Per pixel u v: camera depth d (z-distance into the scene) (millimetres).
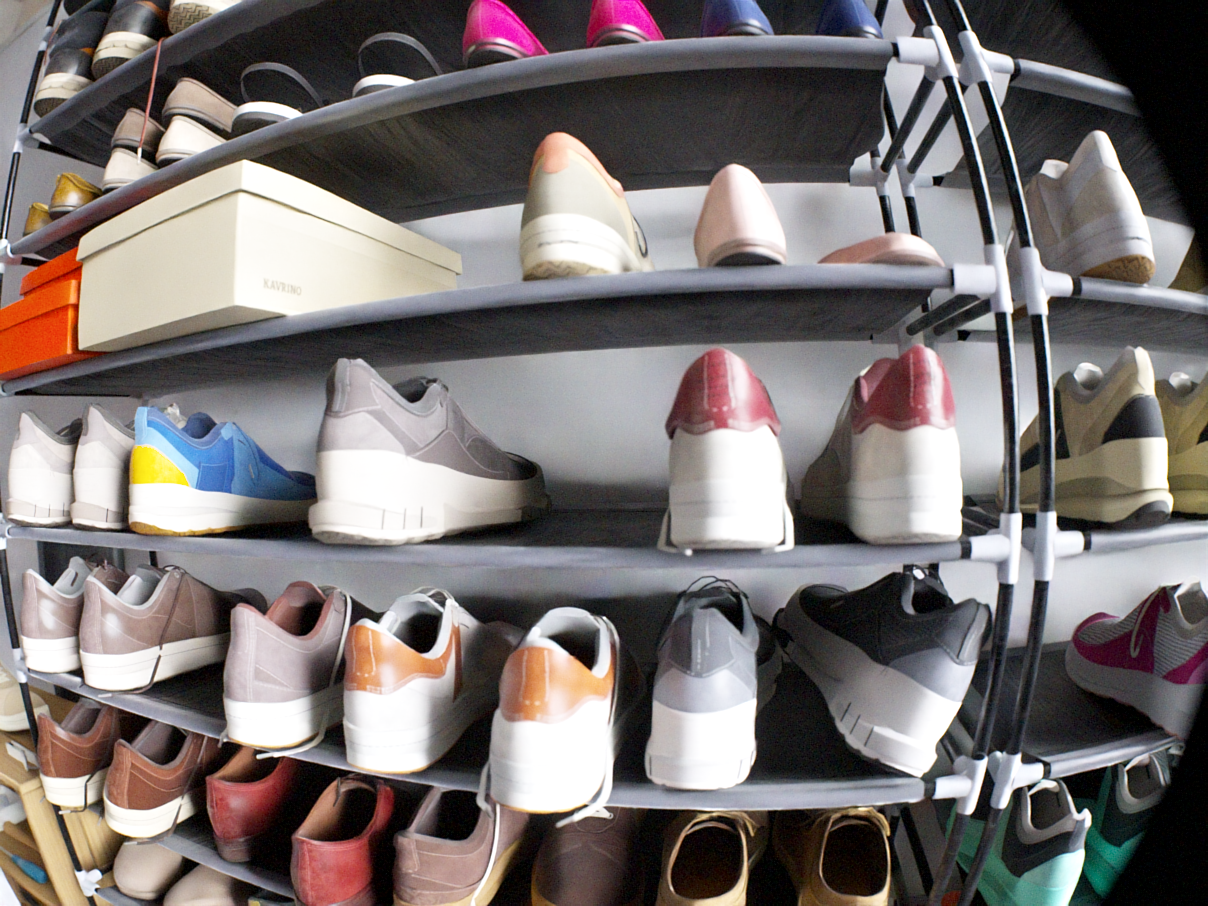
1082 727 351
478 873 495
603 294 404
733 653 406
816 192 640
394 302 446
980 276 313
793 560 371
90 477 576
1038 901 283
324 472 445
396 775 470
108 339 491
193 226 441
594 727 403
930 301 552
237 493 613
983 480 596
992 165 453
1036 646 313
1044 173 324
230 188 420
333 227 522
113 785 554
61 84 569
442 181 620
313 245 499
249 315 468
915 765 332
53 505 628
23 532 618
